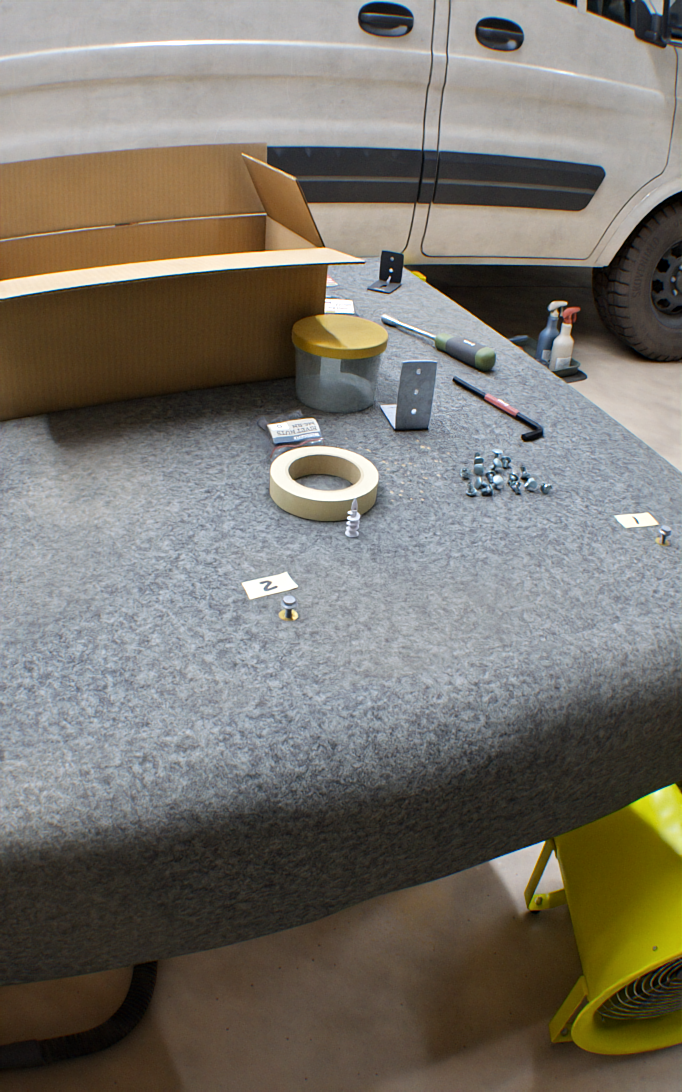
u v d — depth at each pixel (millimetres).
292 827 627
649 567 843
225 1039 1155
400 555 827
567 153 2860
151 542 814
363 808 646
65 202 1087
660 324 3504
